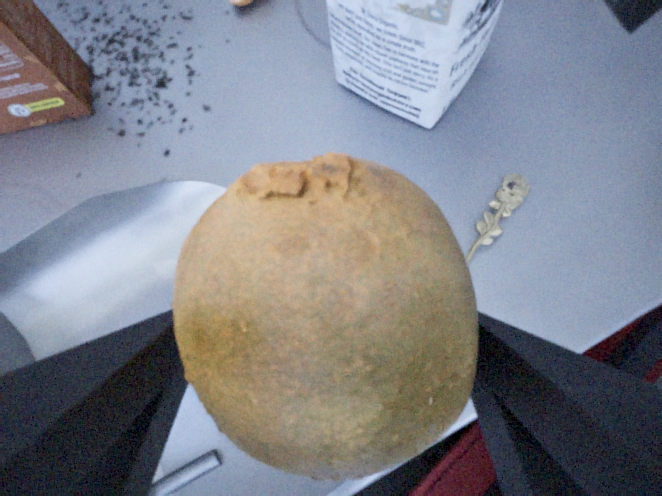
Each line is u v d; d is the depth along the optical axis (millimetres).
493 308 267
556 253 272
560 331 261
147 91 326
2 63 271
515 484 76
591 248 271
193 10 340
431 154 295
